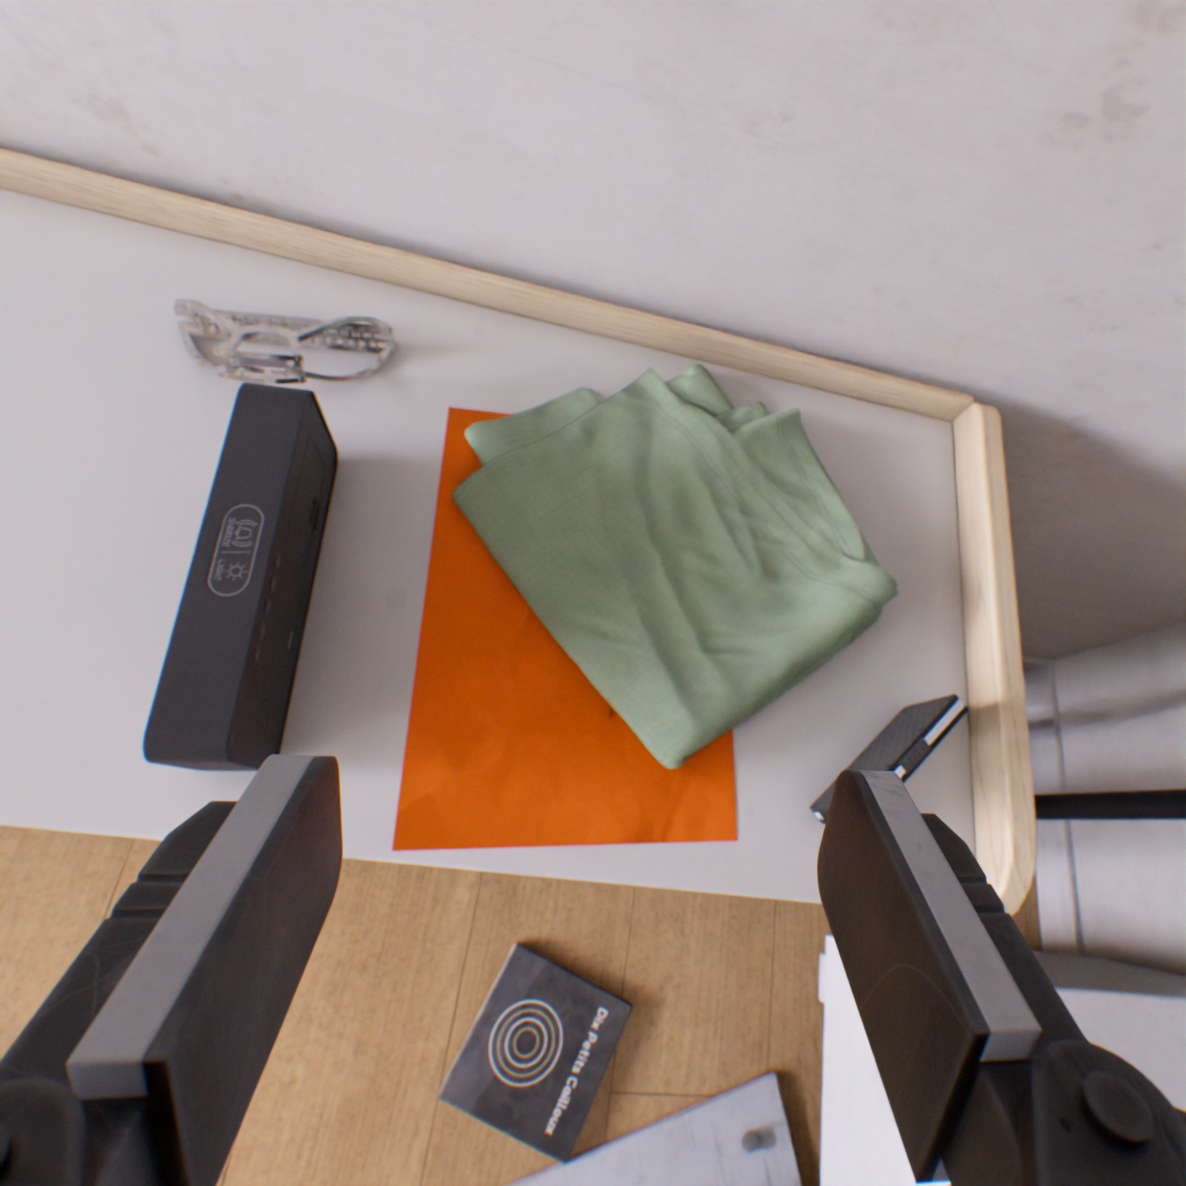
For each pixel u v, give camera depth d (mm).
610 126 351
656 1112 831
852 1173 692
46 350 374
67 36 337
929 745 359
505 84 337
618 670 364
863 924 87
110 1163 50
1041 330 451
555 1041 817
